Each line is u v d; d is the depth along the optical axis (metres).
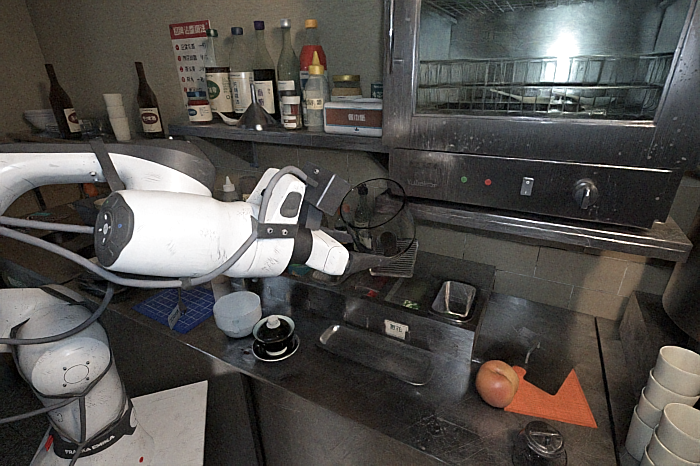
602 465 0.612
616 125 0.487
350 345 0.892
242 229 0.369
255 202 0.413
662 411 0.565
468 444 0.651
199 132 1.069
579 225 0.564
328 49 1.066
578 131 0.510
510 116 0.549
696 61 0.429
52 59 1.742
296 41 1.105
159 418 0.820
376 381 0.787
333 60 1.072
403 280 1.038
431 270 1.036
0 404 1.760
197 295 1.104
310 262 0.448
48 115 1.644
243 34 1.111
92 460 0.636
